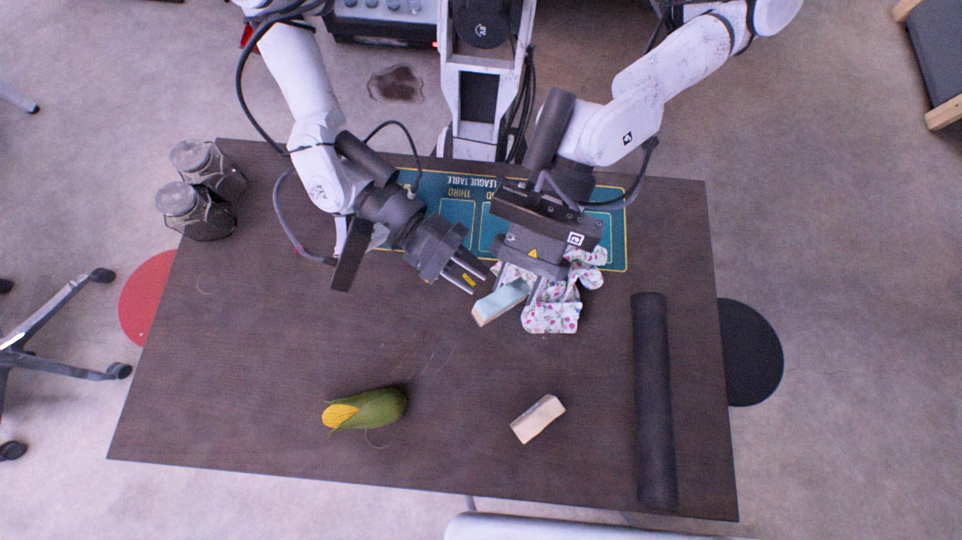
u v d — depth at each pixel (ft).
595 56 6.006
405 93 5.732
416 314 2.307
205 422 2.109
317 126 1.581
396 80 5.801
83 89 5.664
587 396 2.182
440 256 1.741
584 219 1.279
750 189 5.341
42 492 4.101
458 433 2.113
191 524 4.035
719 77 5.921
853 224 5.205
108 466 4.185
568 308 2.216
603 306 2.340
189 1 6.212
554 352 2.253
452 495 4.154
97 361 4.512
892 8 6.371
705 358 2.257
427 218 1.740
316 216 2.489
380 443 2.092
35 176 5.224
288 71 1.534
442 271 1.835
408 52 5.970
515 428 1.960
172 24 6.062
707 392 2.199
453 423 2.128
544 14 6.250
